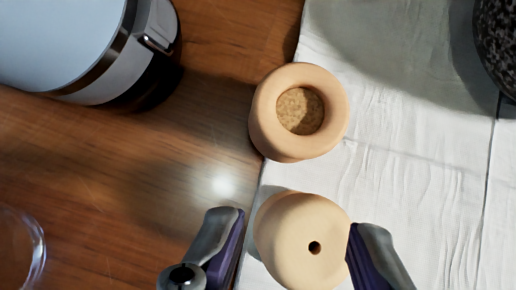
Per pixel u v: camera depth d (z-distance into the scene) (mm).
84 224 181
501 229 202
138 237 183
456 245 197
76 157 187
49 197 182
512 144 213
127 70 153
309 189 195
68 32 118
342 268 134
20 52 113
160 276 78
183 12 209
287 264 132
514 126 215
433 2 227
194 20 209
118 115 194
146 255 181
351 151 202
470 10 228
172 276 77
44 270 175
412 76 215
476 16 196
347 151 202
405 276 85
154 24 146
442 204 201
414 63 217
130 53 148
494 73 193
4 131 186
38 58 118
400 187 201
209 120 198
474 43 224
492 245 199
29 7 103
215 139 196
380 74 213
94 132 191
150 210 186
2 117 188
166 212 186
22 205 180
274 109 142
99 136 191
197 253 88
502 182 207
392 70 214
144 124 194
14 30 105
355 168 200
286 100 150
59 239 179
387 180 201
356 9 220
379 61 215
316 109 151
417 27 222
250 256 185
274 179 194
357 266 98
